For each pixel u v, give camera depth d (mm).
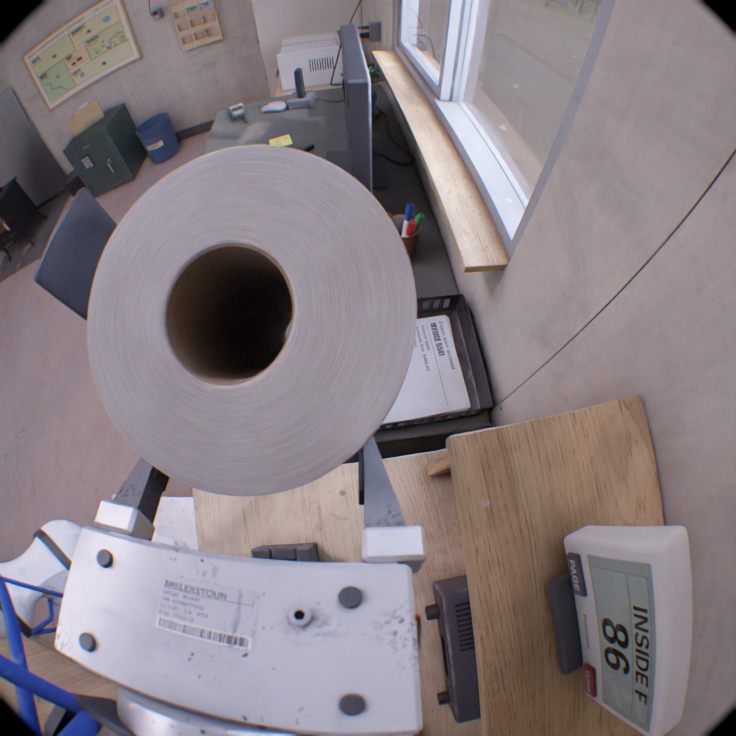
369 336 100
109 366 94
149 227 92
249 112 1171
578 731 152
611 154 237
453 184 615
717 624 121
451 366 747
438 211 878
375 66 1059
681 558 111
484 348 720
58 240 792
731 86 70
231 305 154
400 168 988
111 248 91
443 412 712
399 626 70
